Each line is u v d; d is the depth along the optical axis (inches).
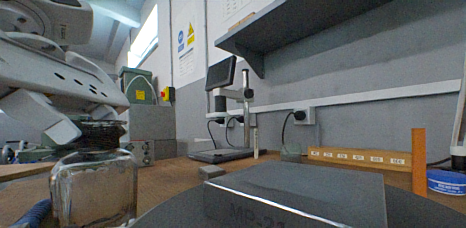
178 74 60.62
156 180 14.01
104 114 8.35
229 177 4.95
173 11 62.38
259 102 33.52
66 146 47.18
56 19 7.50
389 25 19.25
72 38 8.61
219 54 42.65
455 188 9.83
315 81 25.45
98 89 8.32
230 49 29.92
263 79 32.64
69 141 5.67
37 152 45.89
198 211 4.82
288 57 28.63
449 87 15.77
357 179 4.49
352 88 22.02
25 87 5.00
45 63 6.27
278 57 30.06
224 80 22.44
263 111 31.92
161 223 4.25
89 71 8.85
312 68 25.73
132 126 25.09
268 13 20.63
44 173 19.35
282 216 3.09
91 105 7.99
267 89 32.01
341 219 2.62
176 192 11.28
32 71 5.40
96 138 6.58
